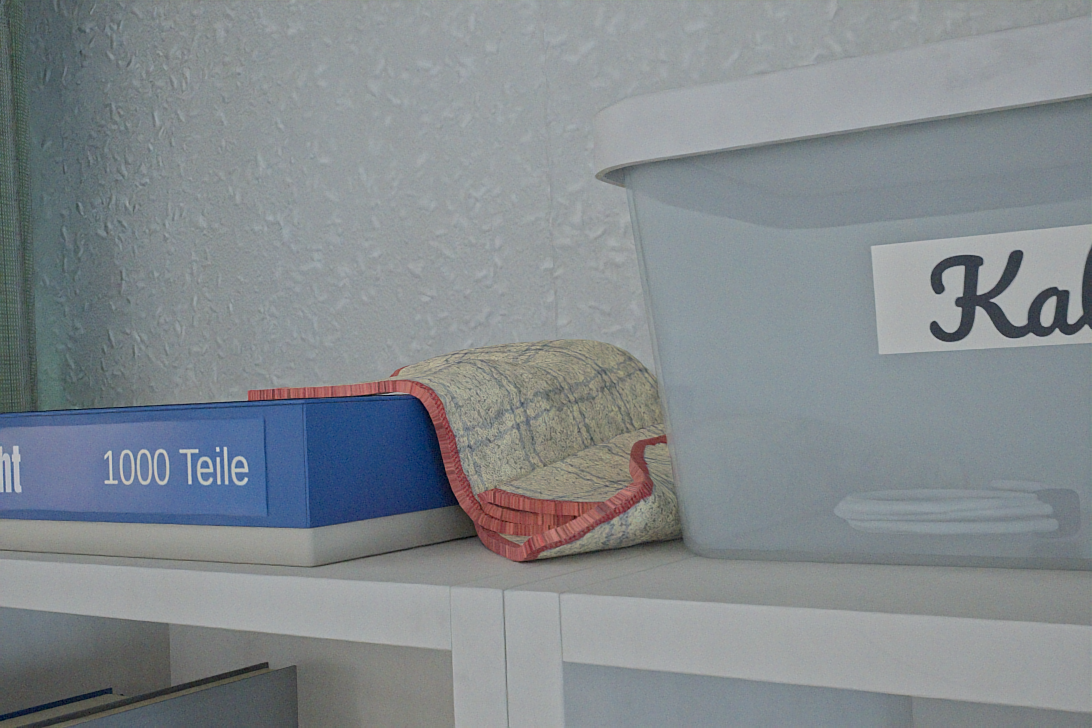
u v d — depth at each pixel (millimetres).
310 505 395
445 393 445
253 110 849
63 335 964
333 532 406
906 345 341
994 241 327
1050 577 318
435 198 760
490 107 738
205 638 813
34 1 988
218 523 418
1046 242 321
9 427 483
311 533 398
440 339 757
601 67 695
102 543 455
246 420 410
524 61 724
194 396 880
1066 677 255
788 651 289
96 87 944
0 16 811
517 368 488
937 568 342
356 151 797
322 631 371
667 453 469
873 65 333
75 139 957
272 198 838
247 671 690
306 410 396
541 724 327
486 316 738
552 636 325
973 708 541
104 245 937
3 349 795
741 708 411
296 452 398
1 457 486
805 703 456
